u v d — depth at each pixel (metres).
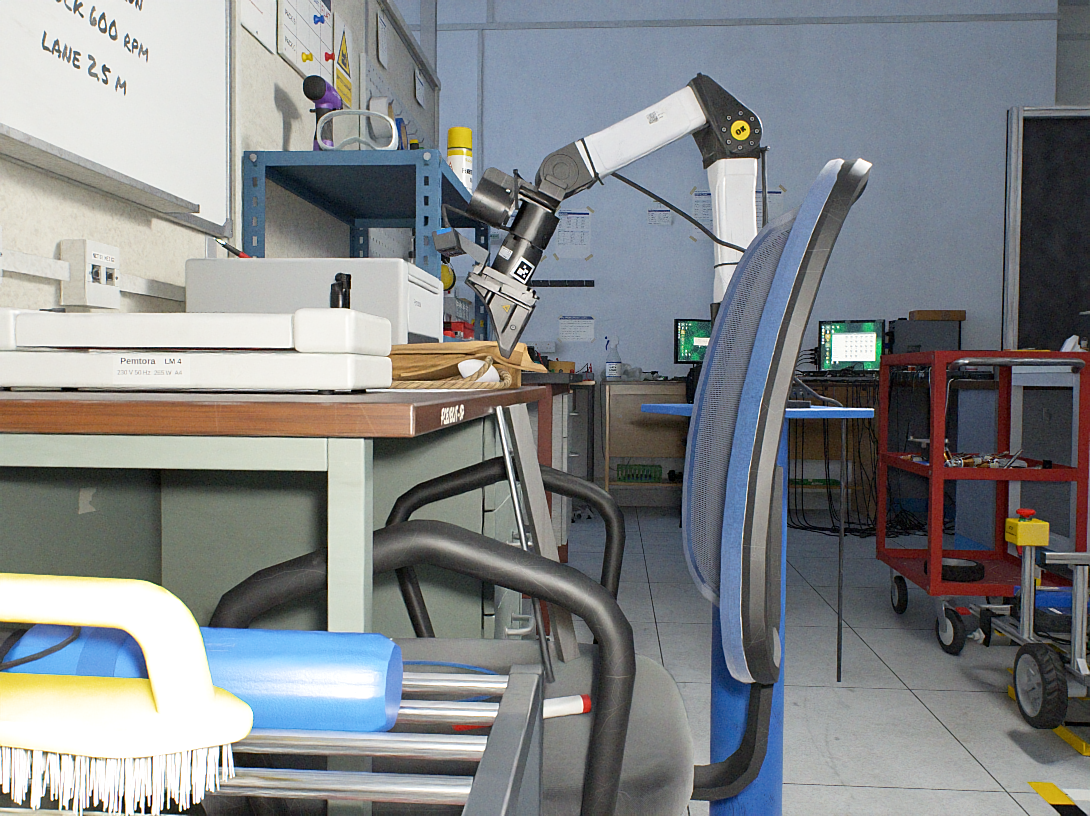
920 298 5.687
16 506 1.095
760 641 0.775
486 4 5.816
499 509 1.431
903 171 5.671
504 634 1.517
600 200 5.804
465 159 2.496
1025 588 2.147
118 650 0.468
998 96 5.619
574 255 5.824
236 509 1.405
